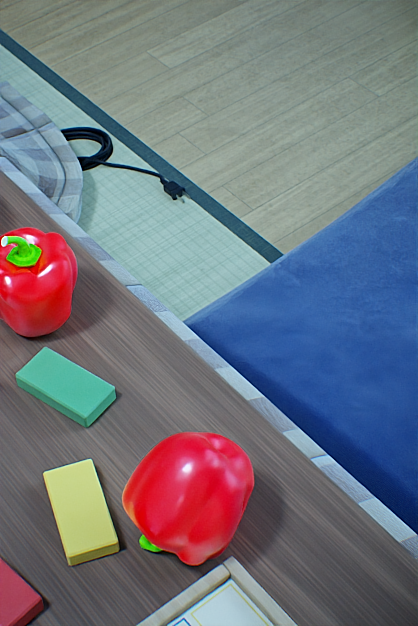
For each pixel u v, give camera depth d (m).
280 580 0.832
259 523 0.867
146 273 1.648
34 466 0.918
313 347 1.446
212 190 1.766
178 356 0.990
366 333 1.454
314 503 0.876
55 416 0.953
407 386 1.390
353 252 1.562
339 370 1.418
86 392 0.948
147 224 1.721
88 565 0.852
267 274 1.554
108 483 0.902
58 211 1.186
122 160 1.832
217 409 0.946
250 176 1.784
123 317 1.026
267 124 1.872
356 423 1.363
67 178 1.714
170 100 1.936
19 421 0.951
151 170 1.810
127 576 0.843
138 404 0.955
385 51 1.994
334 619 0.808
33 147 1.775
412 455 1.325
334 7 2.103
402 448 1.332
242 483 0.811
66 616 0.824
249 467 0.827
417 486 1.300
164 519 0.797
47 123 1.816
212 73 1.983
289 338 1.461
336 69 1.967
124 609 0.824
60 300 0.973
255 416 0.938
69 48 2.067
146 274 1.647
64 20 2.134
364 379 1.405
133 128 1.889
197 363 0.983
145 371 0.980
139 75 1.994
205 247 1.678
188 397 0.957
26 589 0.823
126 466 0.912
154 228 1.714
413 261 1.538
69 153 1.763
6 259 0.978
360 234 1.589
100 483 0.902
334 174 1.773
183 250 1.676
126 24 2.110
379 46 2.006
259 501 0.881
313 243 1.586
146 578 0.841
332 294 1.508
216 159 1.818
